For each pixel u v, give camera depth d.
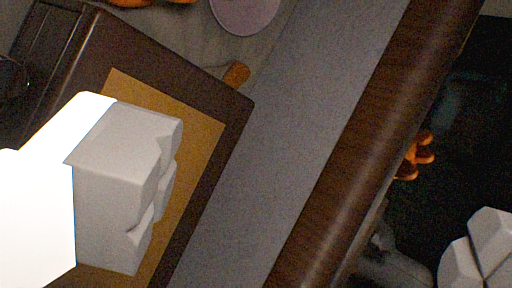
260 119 0.531
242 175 0.519
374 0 0.483
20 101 0.289
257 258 0.467
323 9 0.526
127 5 0.323
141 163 0.051
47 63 0.278
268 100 0.533
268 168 0.498
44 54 0.286
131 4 0.323
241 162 0.527
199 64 0.463
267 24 0.477
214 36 0.463
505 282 0.054
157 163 0.053
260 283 0.454
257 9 0.479
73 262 0.057
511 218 0.059
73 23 0.271
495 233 0.059
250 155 0.521
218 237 0.510
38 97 0.271
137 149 0.052
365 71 0.459
